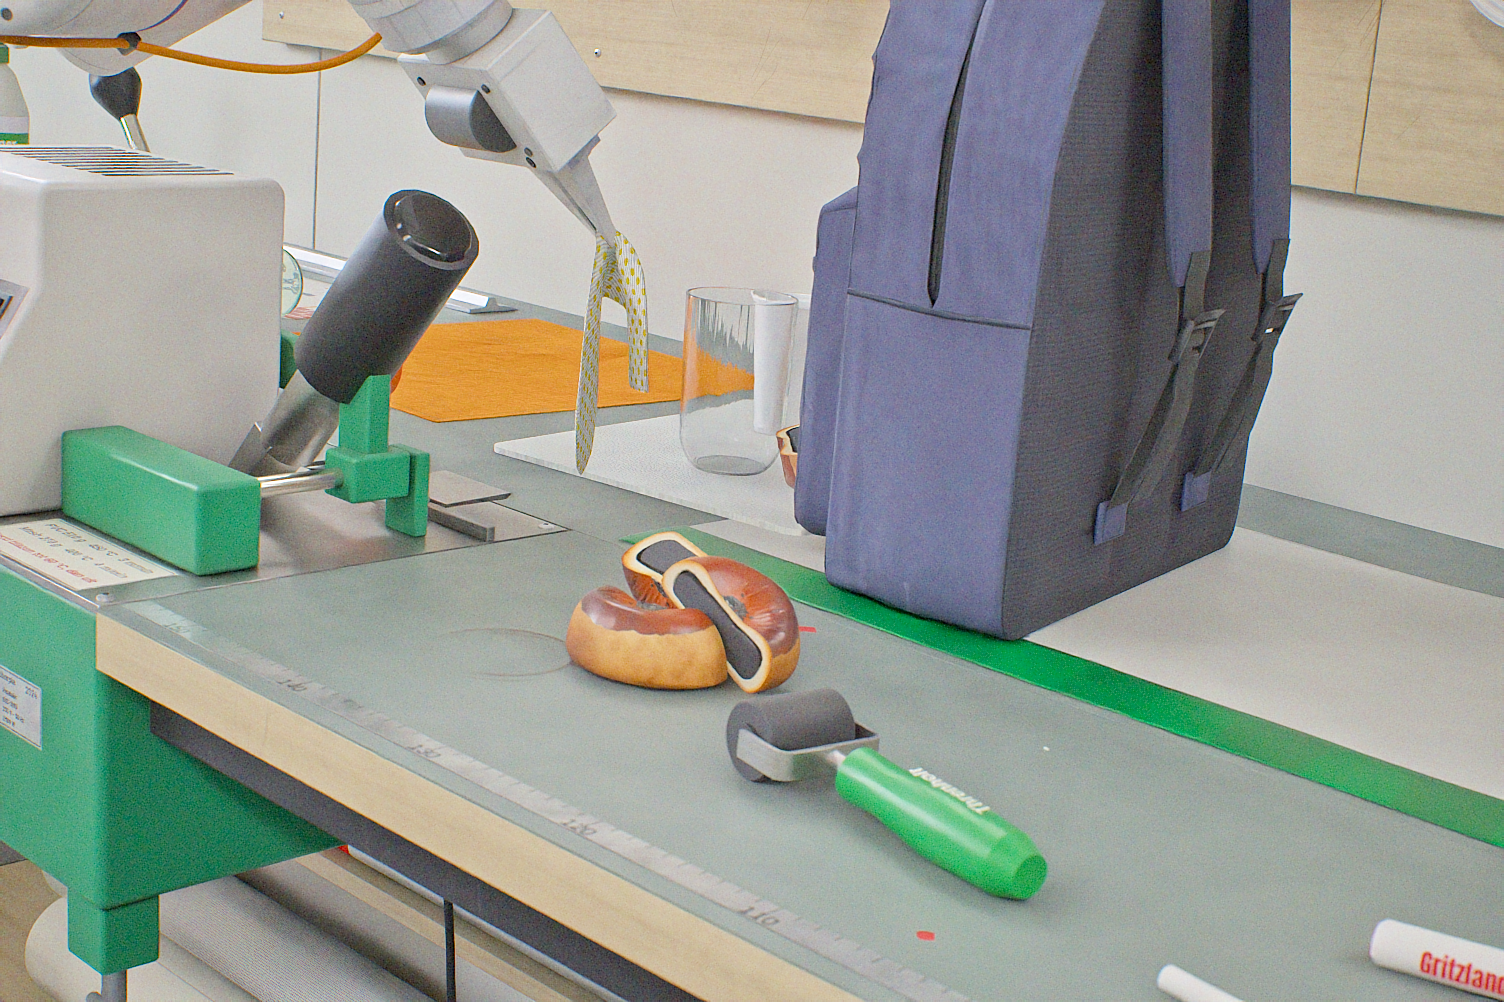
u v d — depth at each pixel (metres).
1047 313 1.088
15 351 1.198
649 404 1.682
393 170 2.269
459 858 0.881
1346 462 1.528
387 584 1.153
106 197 1.217
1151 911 0.816
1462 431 1.463
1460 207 1.420
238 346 1.302
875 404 1.151
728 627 1.027
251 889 2.148
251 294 1.300
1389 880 0.864
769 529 1.329
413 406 1.599
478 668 1.030
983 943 0.777
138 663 1.048
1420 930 0.777
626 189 2.020
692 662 1.015
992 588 1.117
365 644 1.051
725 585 1.029
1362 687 1.112
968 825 0.821
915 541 1.137
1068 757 0.976
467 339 1.892
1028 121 1.077
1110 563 1.217
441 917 1.684
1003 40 1.089
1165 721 1.031
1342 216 1.508
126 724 1.105
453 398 1.639
